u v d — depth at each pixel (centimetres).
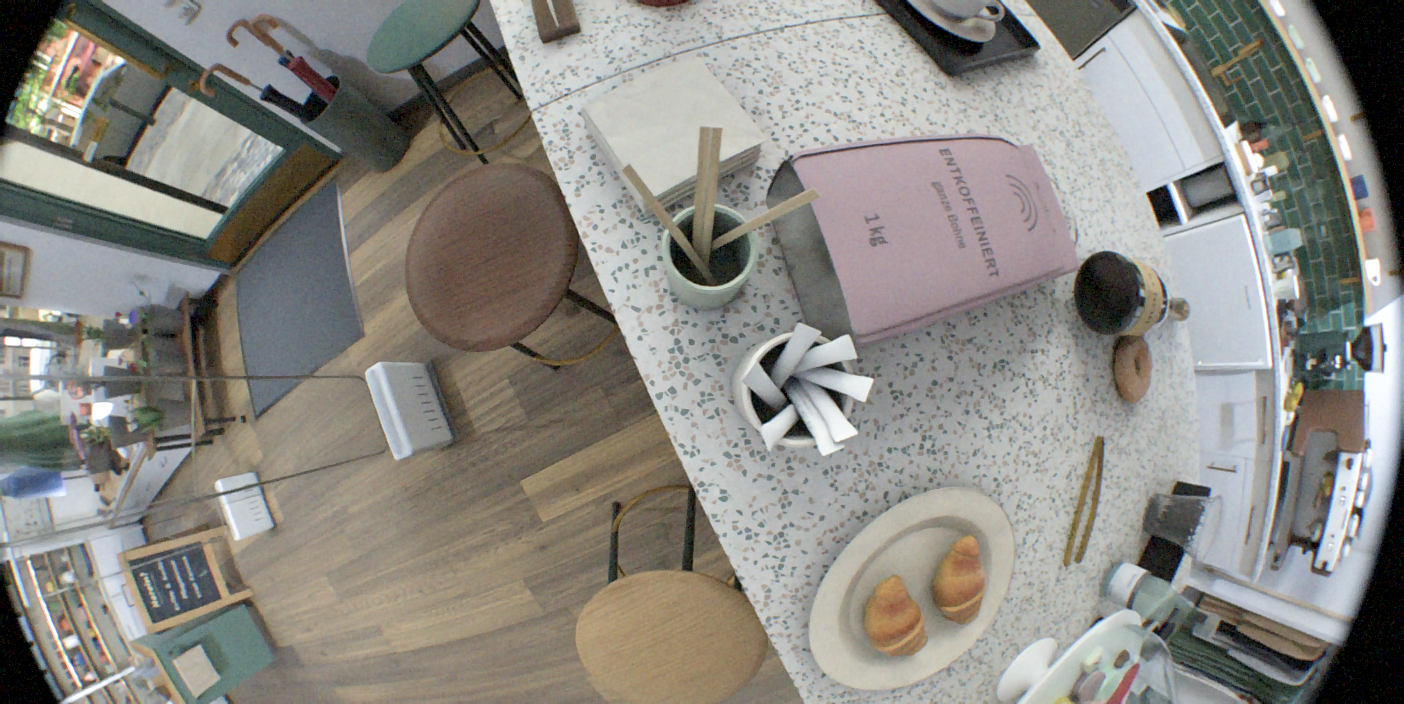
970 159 23.6
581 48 33.2
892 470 31.6
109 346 55.5
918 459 31.6
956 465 31.6
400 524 122.5
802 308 31.3
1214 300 58.5
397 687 119.3
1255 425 43.5
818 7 33.3
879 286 22.9
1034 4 78.0
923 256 23.0
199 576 88.9
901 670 29.1
